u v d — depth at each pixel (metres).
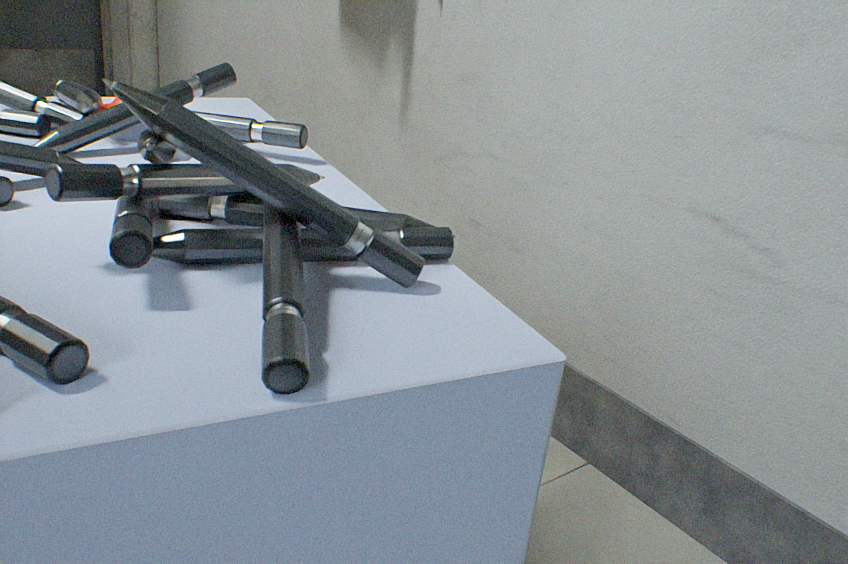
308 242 0.305
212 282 0.287
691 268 0.789
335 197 0.391
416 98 1.098
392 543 0.258
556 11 0.871
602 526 0.836
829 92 0.654
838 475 0.704
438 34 1.037
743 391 0.766
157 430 0.203
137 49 1.818
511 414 0.259
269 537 0.233
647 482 0.878
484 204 1.022
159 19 1.812
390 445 0.240
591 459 0.935
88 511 0.202
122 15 1.807
